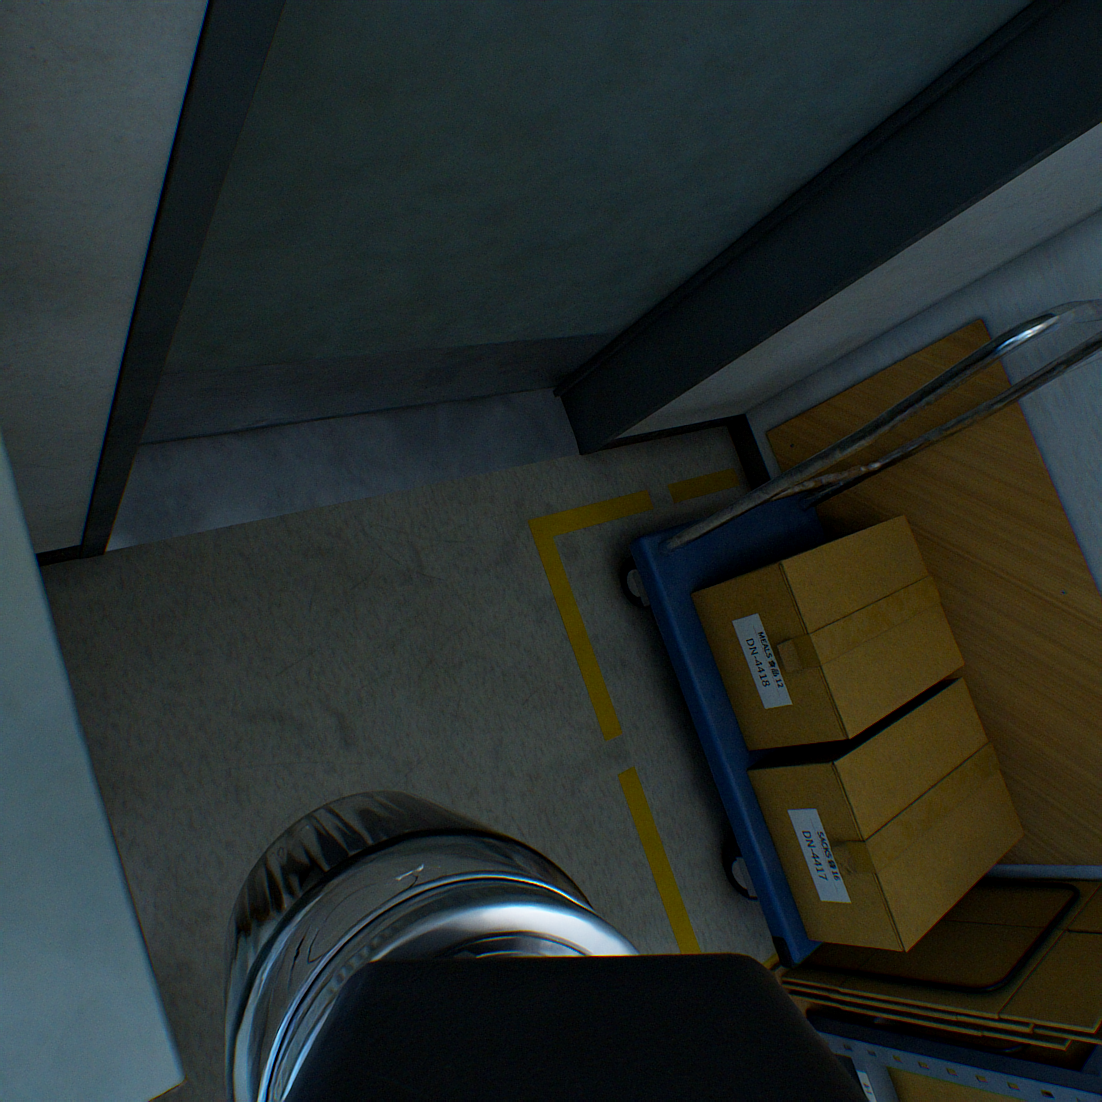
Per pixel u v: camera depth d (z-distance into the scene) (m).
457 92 0.675
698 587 1.438
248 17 0.364
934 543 1.516
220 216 0.720
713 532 1.498
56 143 0.398
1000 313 1.351
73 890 0.289
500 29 0.622
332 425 1.326
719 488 1.781
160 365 0.648
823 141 0.988
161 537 1.140
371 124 0.675
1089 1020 1.054
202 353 0.952
